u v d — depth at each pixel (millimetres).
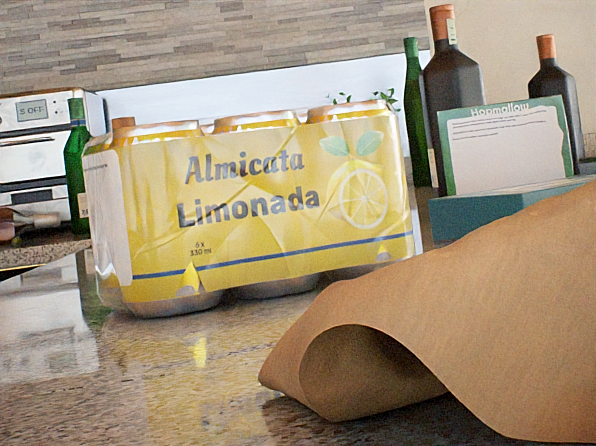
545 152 1140
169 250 644
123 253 655
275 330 541
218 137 663
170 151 648
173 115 2809
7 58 2787
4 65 2783
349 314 277
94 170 698
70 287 964
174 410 385
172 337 566
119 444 346
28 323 725
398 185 711
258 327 560
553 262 308
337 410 319
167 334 580
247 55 2799
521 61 2848
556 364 304
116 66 2789
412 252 716
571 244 313
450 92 1386
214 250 655
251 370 441
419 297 281
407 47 2420
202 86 2814
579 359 308
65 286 982
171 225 645
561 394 300
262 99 2817
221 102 2814
